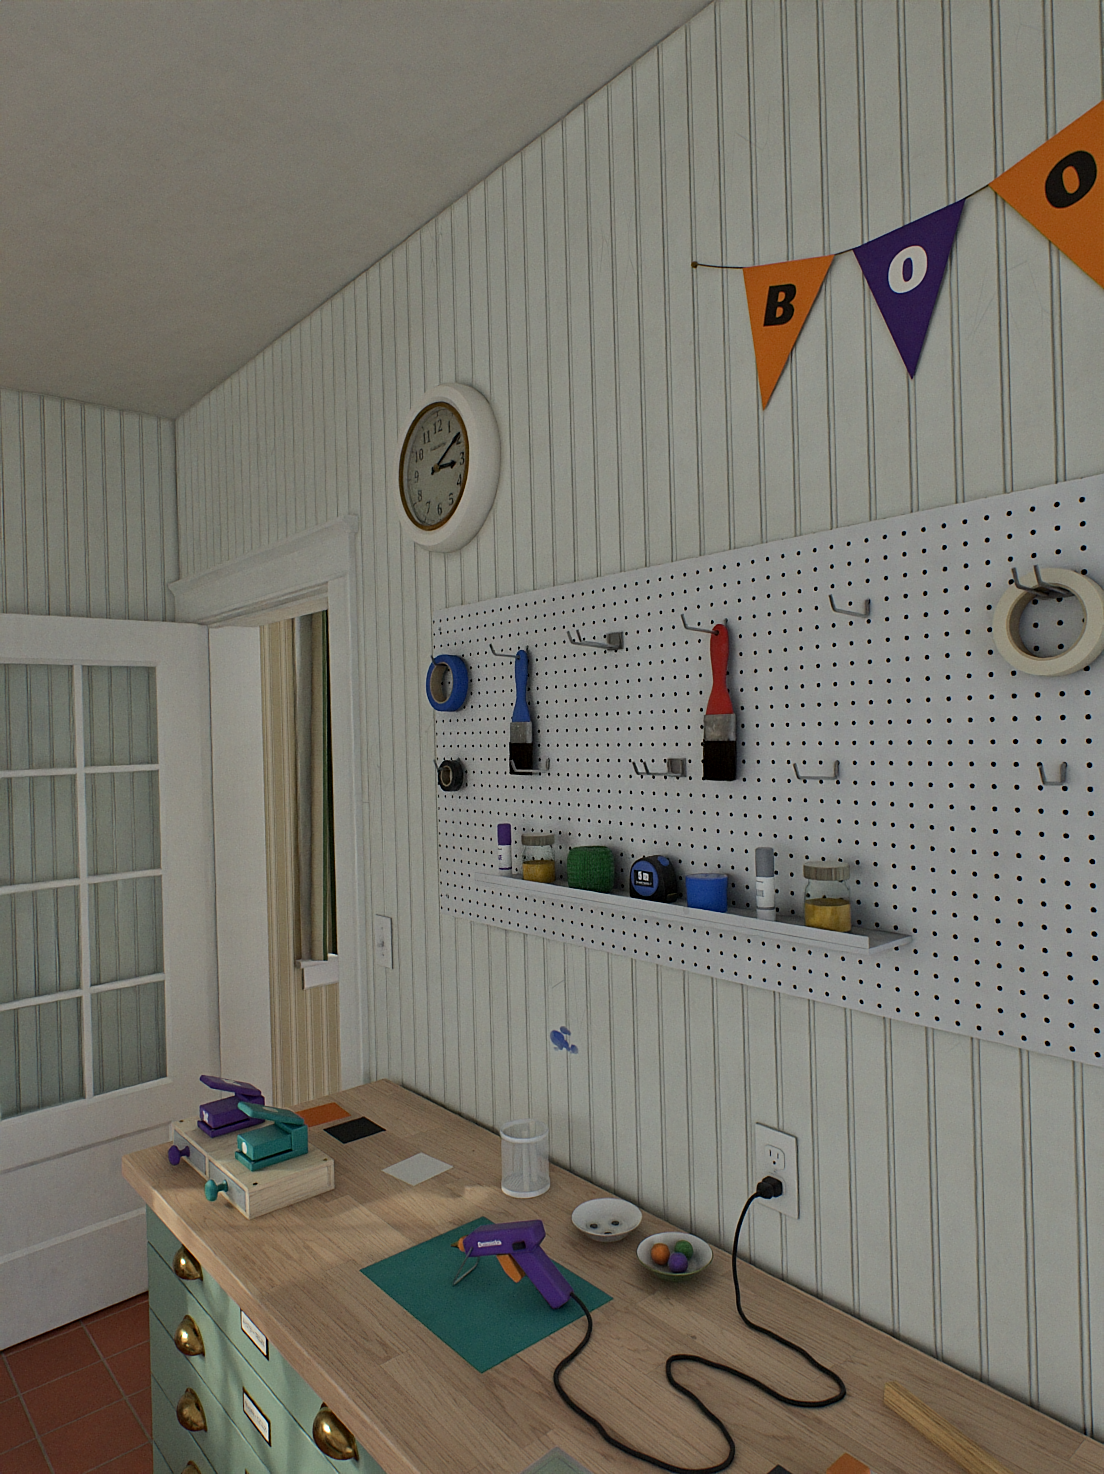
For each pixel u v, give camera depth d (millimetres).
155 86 1545
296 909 3707
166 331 2472
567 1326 1231
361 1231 1480
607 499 1583
